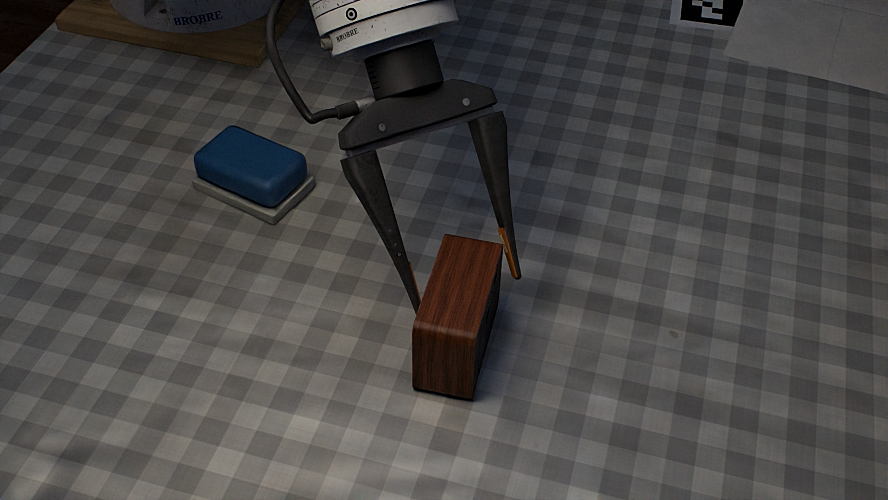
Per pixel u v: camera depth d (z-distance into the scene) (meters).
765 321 0.781
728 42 1.053
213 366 0.741
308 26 1.062
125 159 0.904
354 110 0.689
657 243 0.840
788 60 1.032
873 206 0.878
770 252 0.835
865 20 1.088
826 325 0.780
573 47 1.043
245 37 1.020
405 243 0.835
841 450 0.699
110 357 0.745
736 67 1.023
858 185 0.897
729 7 1.103
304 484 0.672
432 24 0.664
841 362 0.754
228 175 0.839
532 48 1.040
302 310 0.781
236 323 0.770
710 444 0.700
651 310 0.787
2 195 0.868
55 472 0.675
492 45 1.043
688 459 0.691
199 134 0.931
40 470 0.676
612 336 0.768
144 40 1.022
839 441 0.704
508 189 0.732
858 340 0.769
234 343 0.756
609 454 0.693
